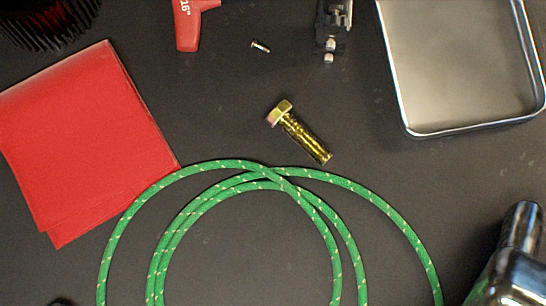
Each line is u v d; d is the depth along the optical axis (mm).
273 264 783
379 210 794
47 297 777
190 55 833
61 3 755
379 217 793
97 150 804
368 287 777
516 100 816
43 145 801
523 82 820
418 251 778
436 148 808
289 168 796
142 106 815
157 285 771
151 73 828
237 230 791
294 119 795
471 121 811
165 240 780
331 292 776
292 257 784
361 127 814
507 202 795
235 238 789
